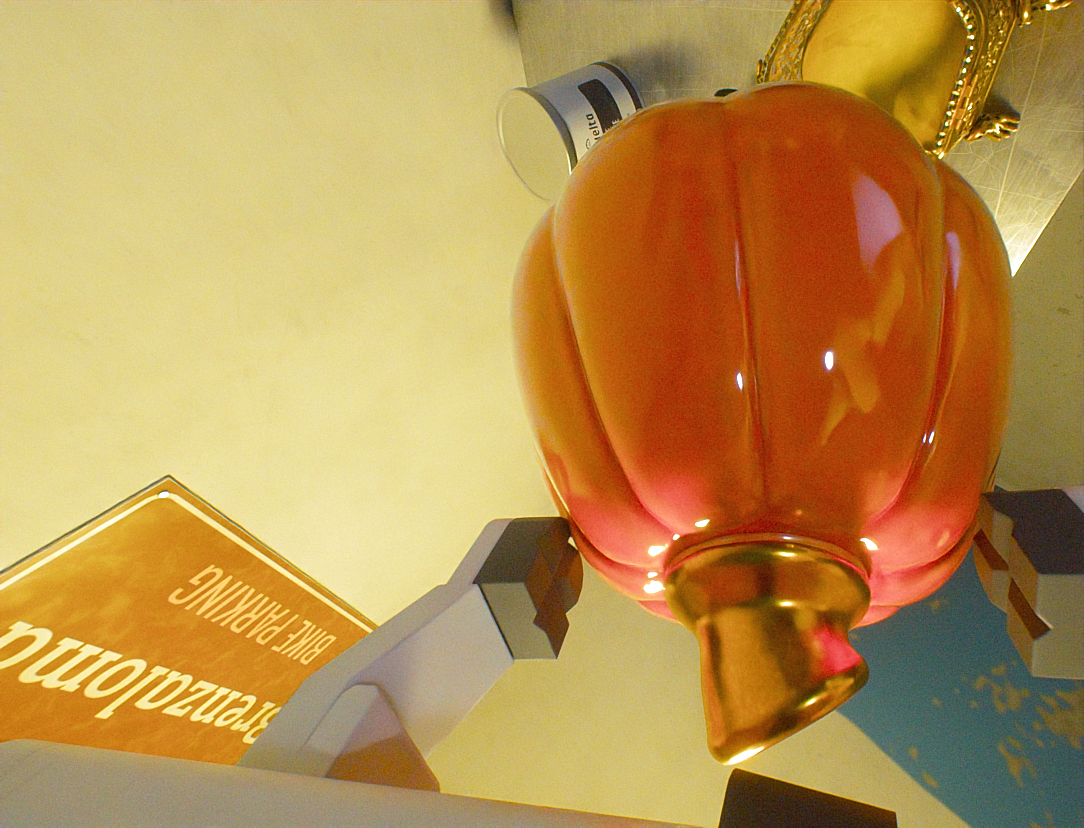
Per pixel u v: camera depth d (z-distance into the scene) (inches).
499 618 3.09
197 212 16.43
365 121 19.01
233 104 15.87
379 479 28.08
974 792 38.98
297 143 17.67
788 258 2.65
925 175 3.14
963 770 39.93
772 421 2.46
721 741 2.31
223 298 18.15
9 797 1.98
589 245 3.20
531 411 3.50
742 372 2.53
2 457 15.57
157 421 18.36
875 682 44.37
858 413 2.40
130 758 2.08
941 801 38.69
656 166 3.16
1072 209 38.28
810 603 2.57
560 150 17.04
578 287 3.20
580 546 3.46
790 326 2.52
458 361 28.50
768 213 2.81
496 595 3.00
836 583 2.60
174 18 14.05
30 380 15.25
